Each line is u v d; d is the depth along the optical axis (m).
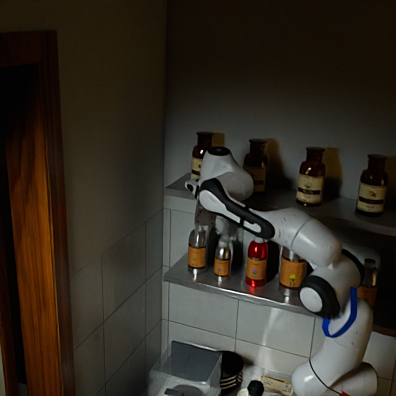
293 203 1.688
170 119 1.924
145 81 1.742
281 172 1.825
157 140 1.901
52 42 1.257
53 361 1.523
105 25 1.469
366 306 1.371
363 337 1.372
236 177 1.514
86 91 1.434
